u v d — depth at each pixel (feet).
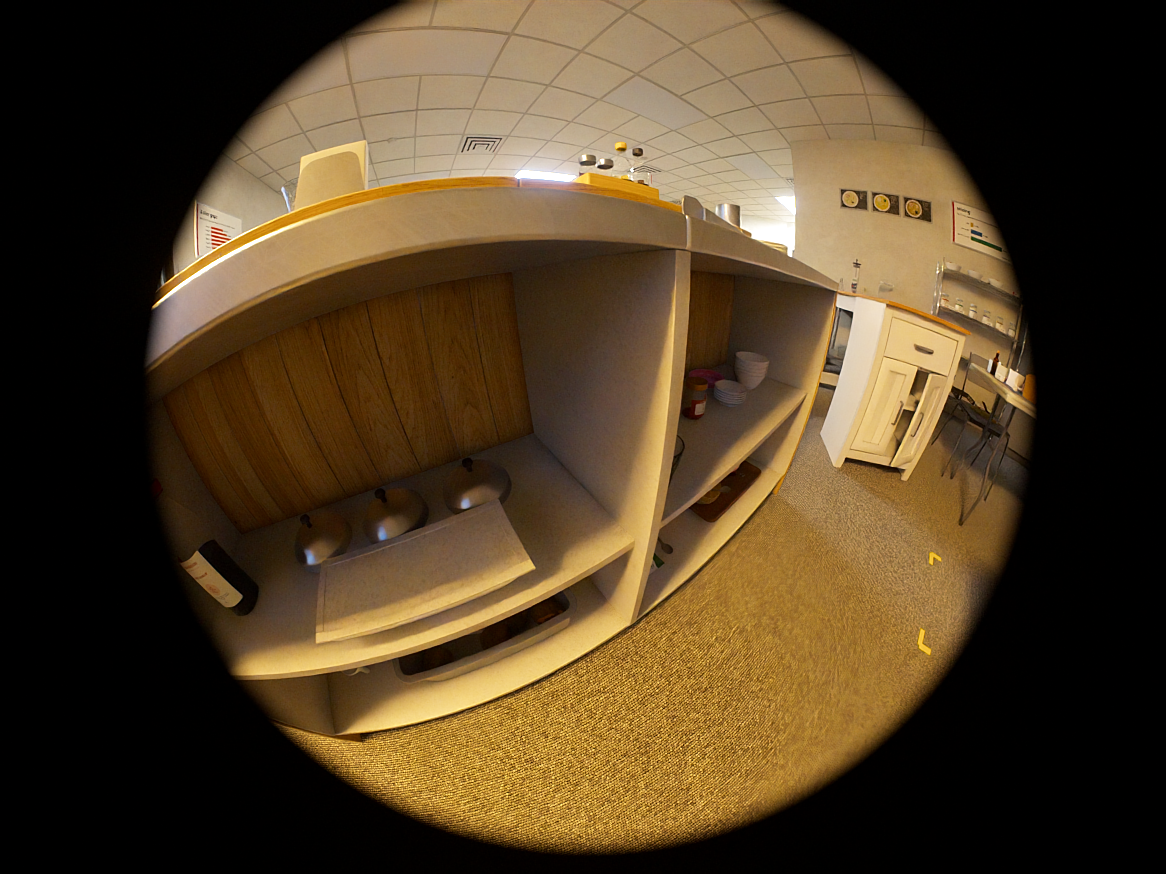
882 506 2.497
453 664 1.093
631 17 1.818
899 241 4.397
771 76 2.759
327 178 0.638
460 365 1.601
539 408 1.817
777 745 0.676
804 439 4.328
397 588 0.752
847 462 3.536
